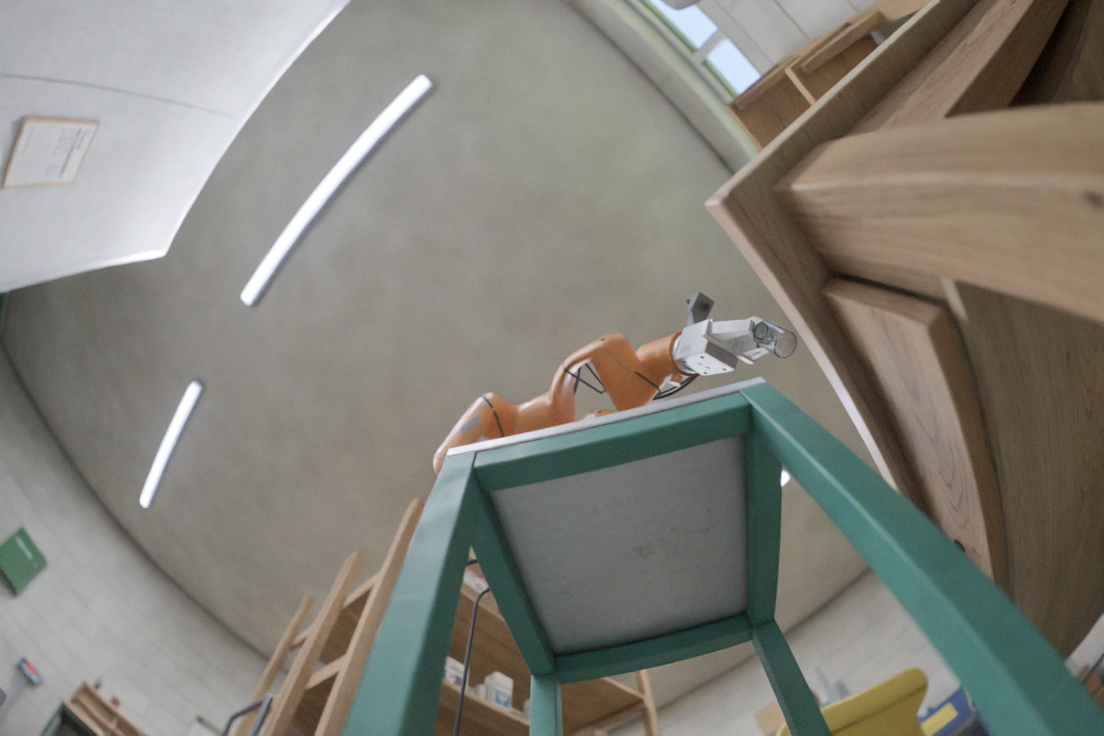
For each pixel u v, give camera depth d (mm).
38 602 1426
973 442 227
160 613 2452
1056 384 202
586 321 2201
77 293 2045
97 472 2479
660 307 2187
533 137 1945
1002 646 95
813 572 2756
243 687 2612
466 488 359
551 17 1766
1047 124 86
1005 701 77
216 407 2306
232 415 2322
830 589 2830
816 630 2763
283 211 2000
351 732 148
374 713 160
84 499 2407
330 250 2070
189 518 2567
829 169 240
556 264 2120
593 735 1344
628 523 448
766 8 873
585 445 387
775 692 387
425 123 1910
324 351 2220
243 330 2174
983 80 167
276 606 2800
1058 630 367
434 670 204
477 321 2192
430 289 2142
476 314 2182
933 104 197
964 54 197
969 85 171
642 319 2203
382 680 180
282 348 2210
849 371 351
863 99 282
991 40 171
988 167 111
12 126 430
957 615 124
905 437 342
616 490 435
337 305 2152
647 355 775
